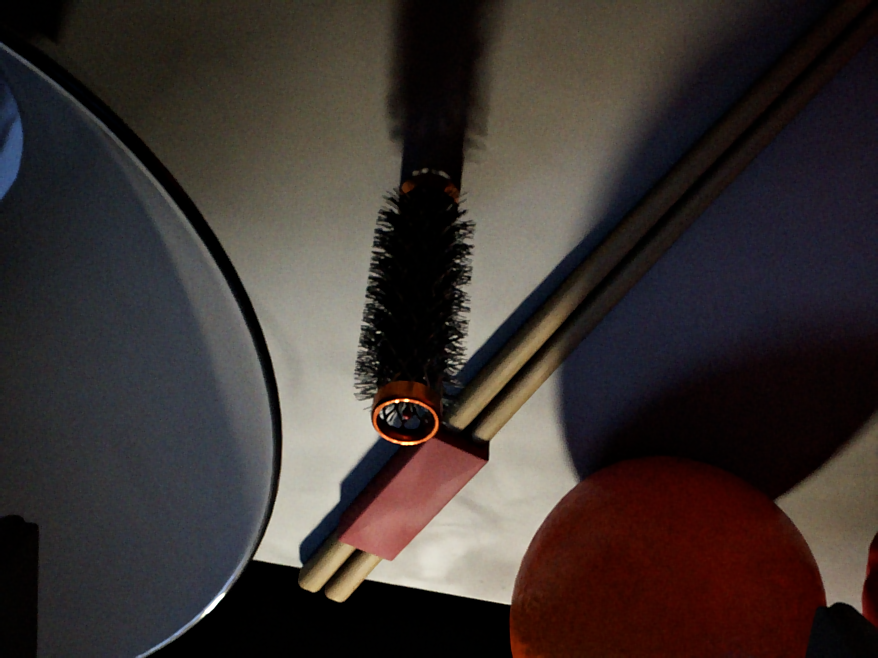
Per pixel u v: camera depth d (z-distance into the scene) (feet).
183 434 0.839
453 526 1.251
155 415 0.861
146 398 0.865
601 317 1.021
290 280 1.015
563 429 1.146
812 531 1.250
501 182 0.942
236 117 0.894
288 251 0.992
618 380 1.099
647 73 0.867
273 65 0.861
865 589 1.146
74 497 0.924
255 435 0.753
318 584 1.284
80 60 0.850
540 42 0.849
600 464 1.181
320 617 5.649
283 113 0.892
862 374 1.088
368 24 0.837
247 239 0.982
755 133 0.888
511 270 1.007
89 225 0.848
